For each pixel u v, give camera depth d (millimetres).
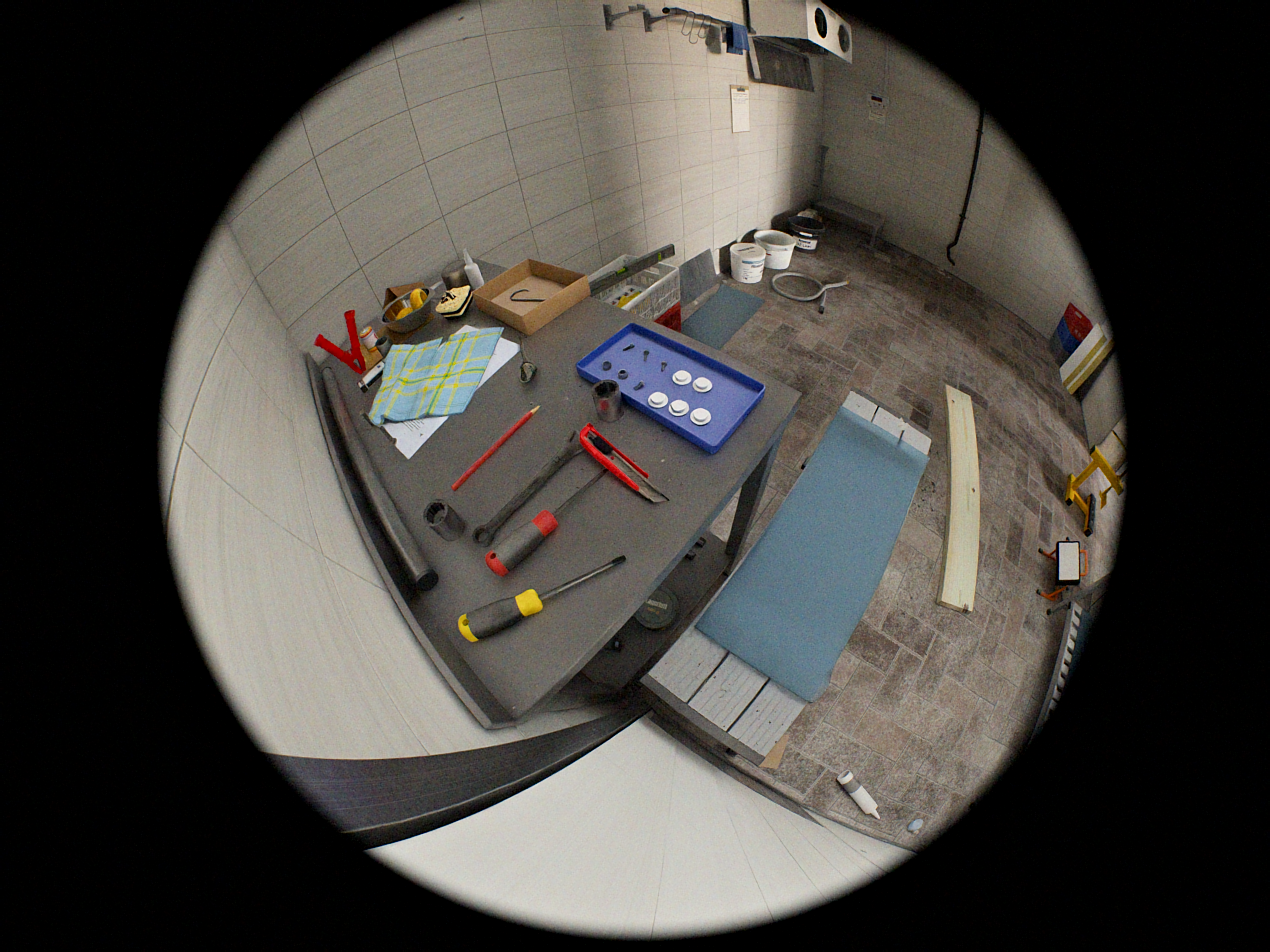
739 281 2265
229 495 163
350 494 448
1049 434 1339
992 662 824
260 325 447
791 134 2011
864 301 2091
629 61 926
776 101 1662
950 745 695
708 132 1488
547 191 1136
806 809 679
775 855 223
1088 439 1237
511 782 140
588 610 399
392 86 484
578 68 835
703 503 463
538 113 886
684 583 1048
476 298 754
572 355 648
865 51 1316
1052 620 799
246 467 213
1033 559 996
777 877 161
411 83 519
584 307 735
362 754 123
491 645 379
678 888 109
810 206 2913
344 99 405
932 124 1494
